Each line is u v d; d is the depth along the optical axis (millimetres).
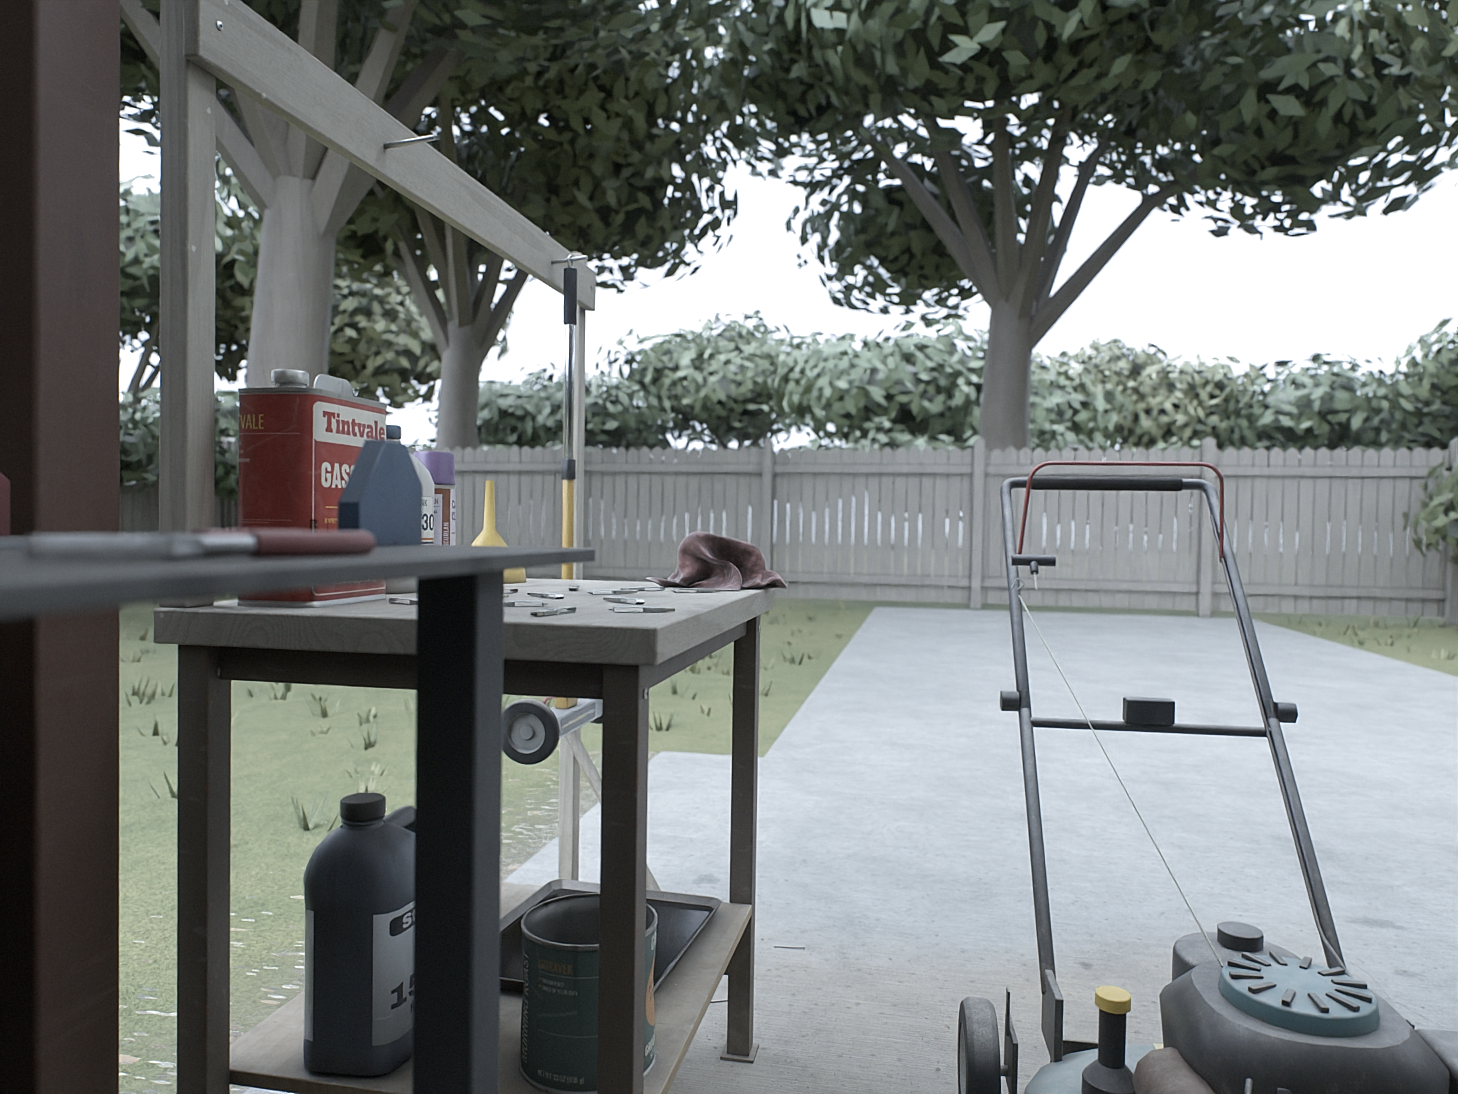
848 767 3656
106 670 1004
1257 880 2535
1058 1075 1328
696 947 1462
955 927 2203
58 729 950
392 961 1109
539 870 2520
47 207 926
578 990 1073
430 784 675
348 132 1307
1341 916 2305
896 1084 1577
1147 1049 1378
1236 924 1287
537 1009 1090
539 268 1942
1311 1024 1029
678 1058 1161
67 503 954
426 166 1507
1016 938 2149
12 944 937
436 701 673
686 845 2736
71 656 963
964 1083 1492
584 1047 1075
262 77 1140
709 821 2961
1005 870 2578
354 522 666
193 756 1074
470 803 670
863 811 3092
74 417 960
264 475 1102
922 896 2386
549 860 2596
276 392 1097
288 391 1094
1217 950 1261
